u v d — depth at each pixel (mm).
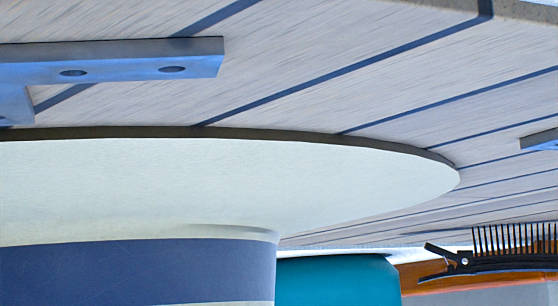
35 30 203
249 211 396
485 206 603
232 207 384
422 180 419
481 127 348
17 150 295
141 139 299
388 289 918
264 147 323
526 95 302
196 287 390
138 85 253
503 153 408
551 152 416
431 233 763
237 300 407
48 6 190
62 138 292
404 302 1215
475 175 466
